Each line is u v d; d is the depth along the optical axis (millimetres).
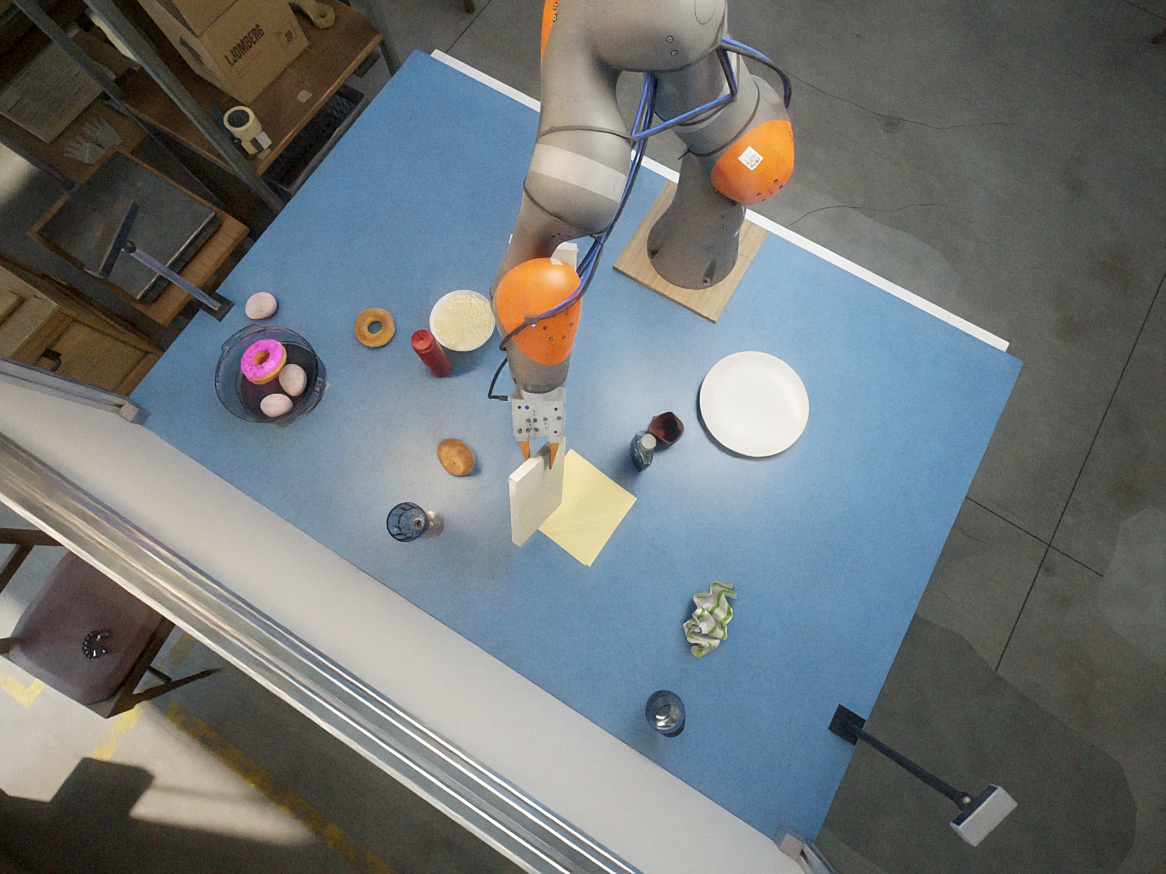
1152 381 2137
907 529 1149
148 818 1778
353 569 1096
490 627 1101
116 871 1744
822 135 2389
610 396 1213
